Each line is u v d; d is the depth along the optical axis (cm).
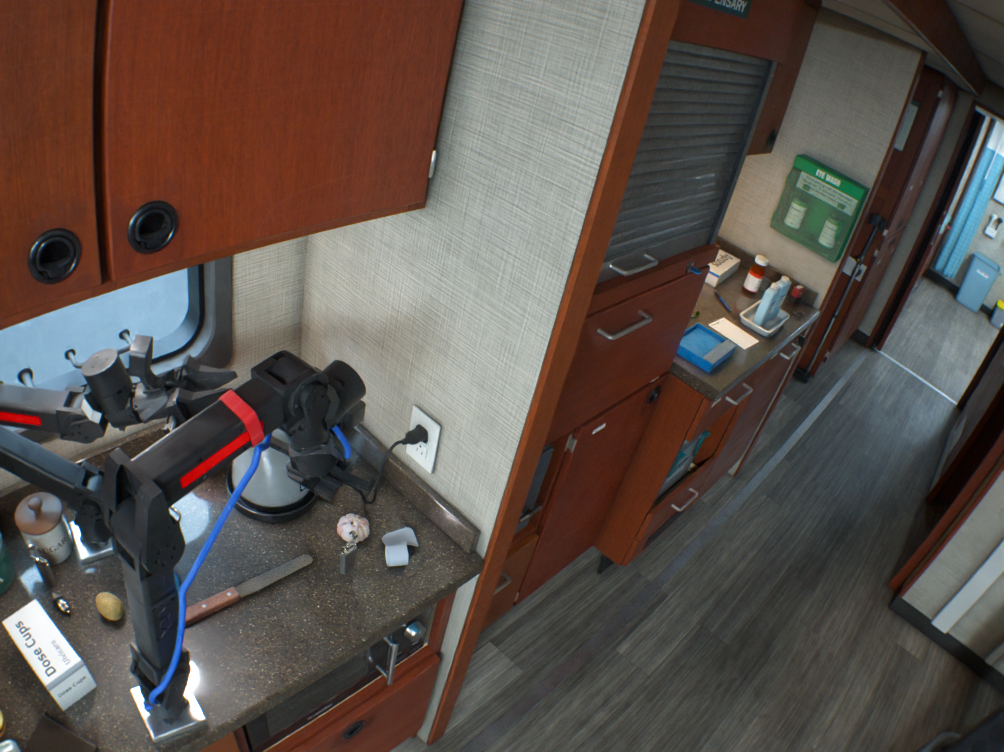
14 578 92.9
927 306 563.3
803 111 224.7
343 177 85.4
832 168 225.5
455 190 98.1
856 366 421.3
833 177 218.6
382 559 118.7
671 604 237.6
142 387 87.9
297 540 117.5
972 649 226.2
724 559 260.4
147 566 63.4
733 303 233.4
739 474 305.2
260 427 73.2
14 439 89.5
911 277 419.3
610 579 242.2
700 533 269.6
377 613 109.4
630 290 143.2
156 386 87.5
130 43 53.3
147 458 64.2
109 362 83.4
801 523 286.1
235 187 73.8
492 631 214.8
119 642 91.3
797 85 222.1
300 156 78.3
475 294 102.7
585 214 84.4
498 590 177.2
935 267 612.6
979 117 343.5
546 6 76.4
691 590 244.5
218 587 105.3
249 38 63.3
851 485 316.0
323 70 73.0
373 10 72.5
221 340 125.3
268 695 92.3
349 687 126.7
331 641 103.0
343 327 130.2
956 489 312.6
